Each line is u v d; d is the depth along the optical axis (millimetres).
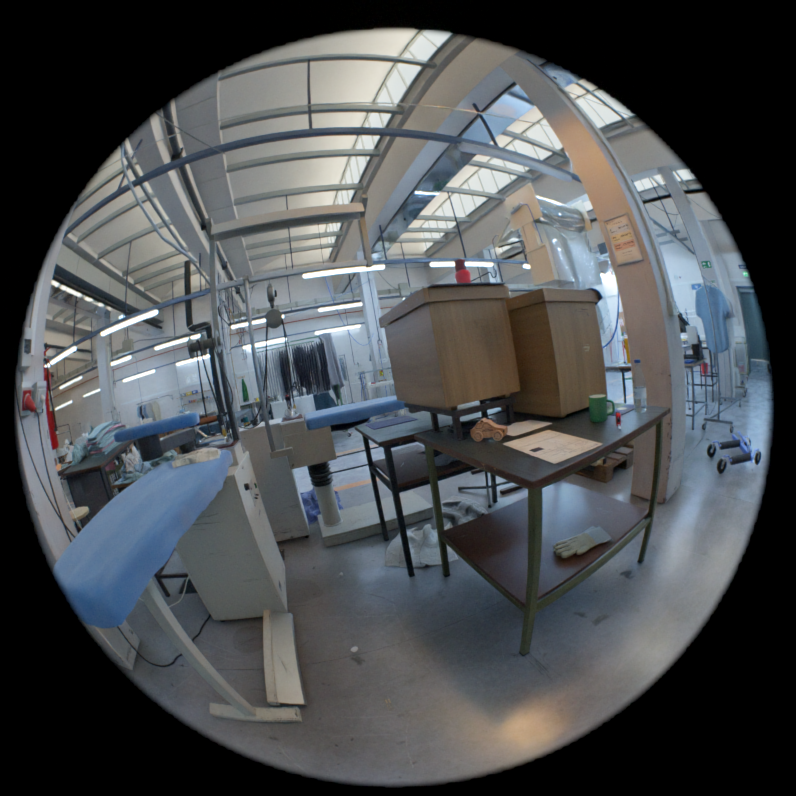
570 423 1153
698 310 2066
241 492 1279
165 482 873
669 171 2041
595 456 806
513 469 841
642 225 1265
